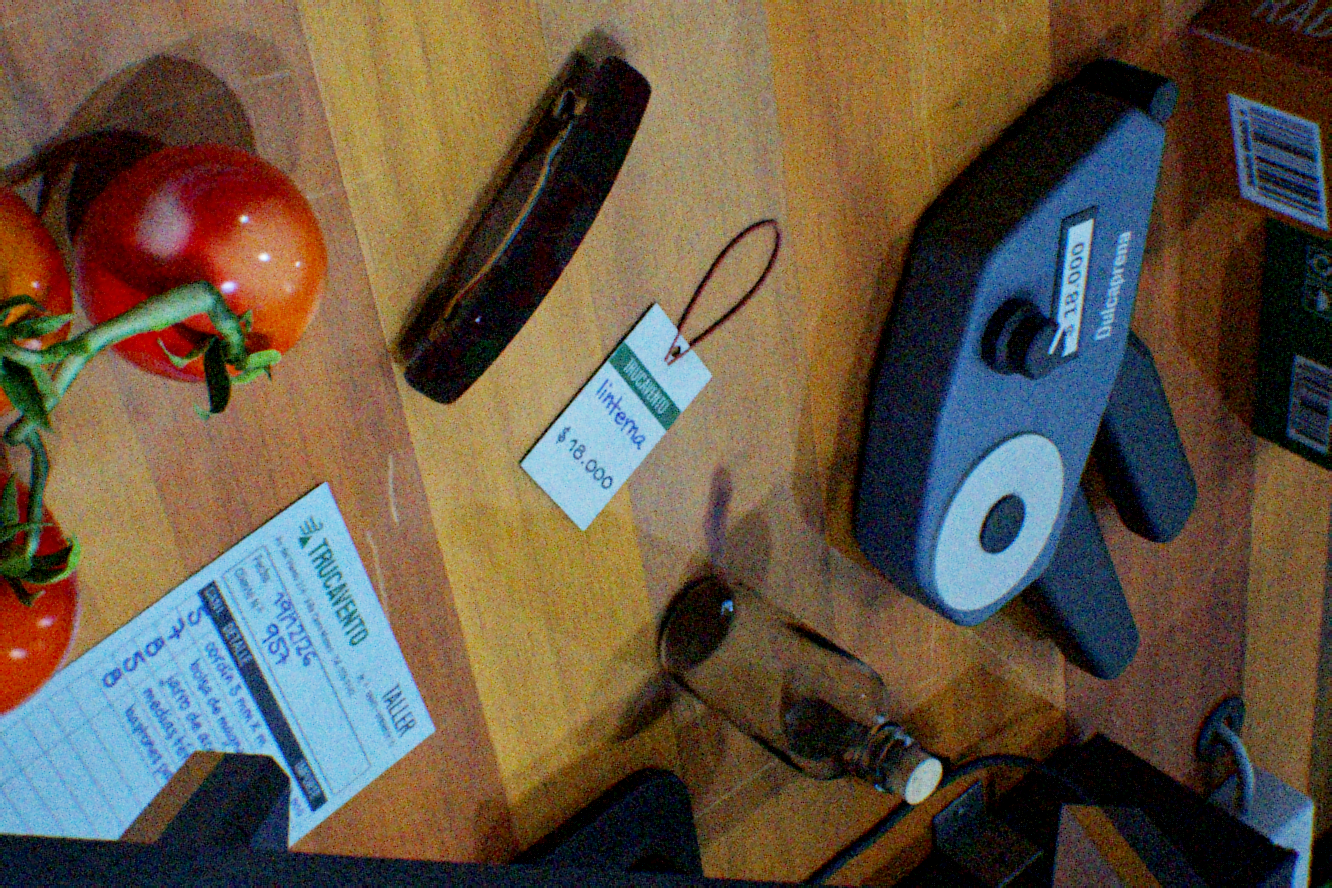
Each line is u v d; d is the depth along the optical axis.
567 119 0.563
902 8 0.638
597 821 0.690
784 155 0.630
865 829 0.818
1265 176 0.763
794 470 0.696
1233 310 0.841
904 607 0.773
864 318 0.687
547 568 0.636
